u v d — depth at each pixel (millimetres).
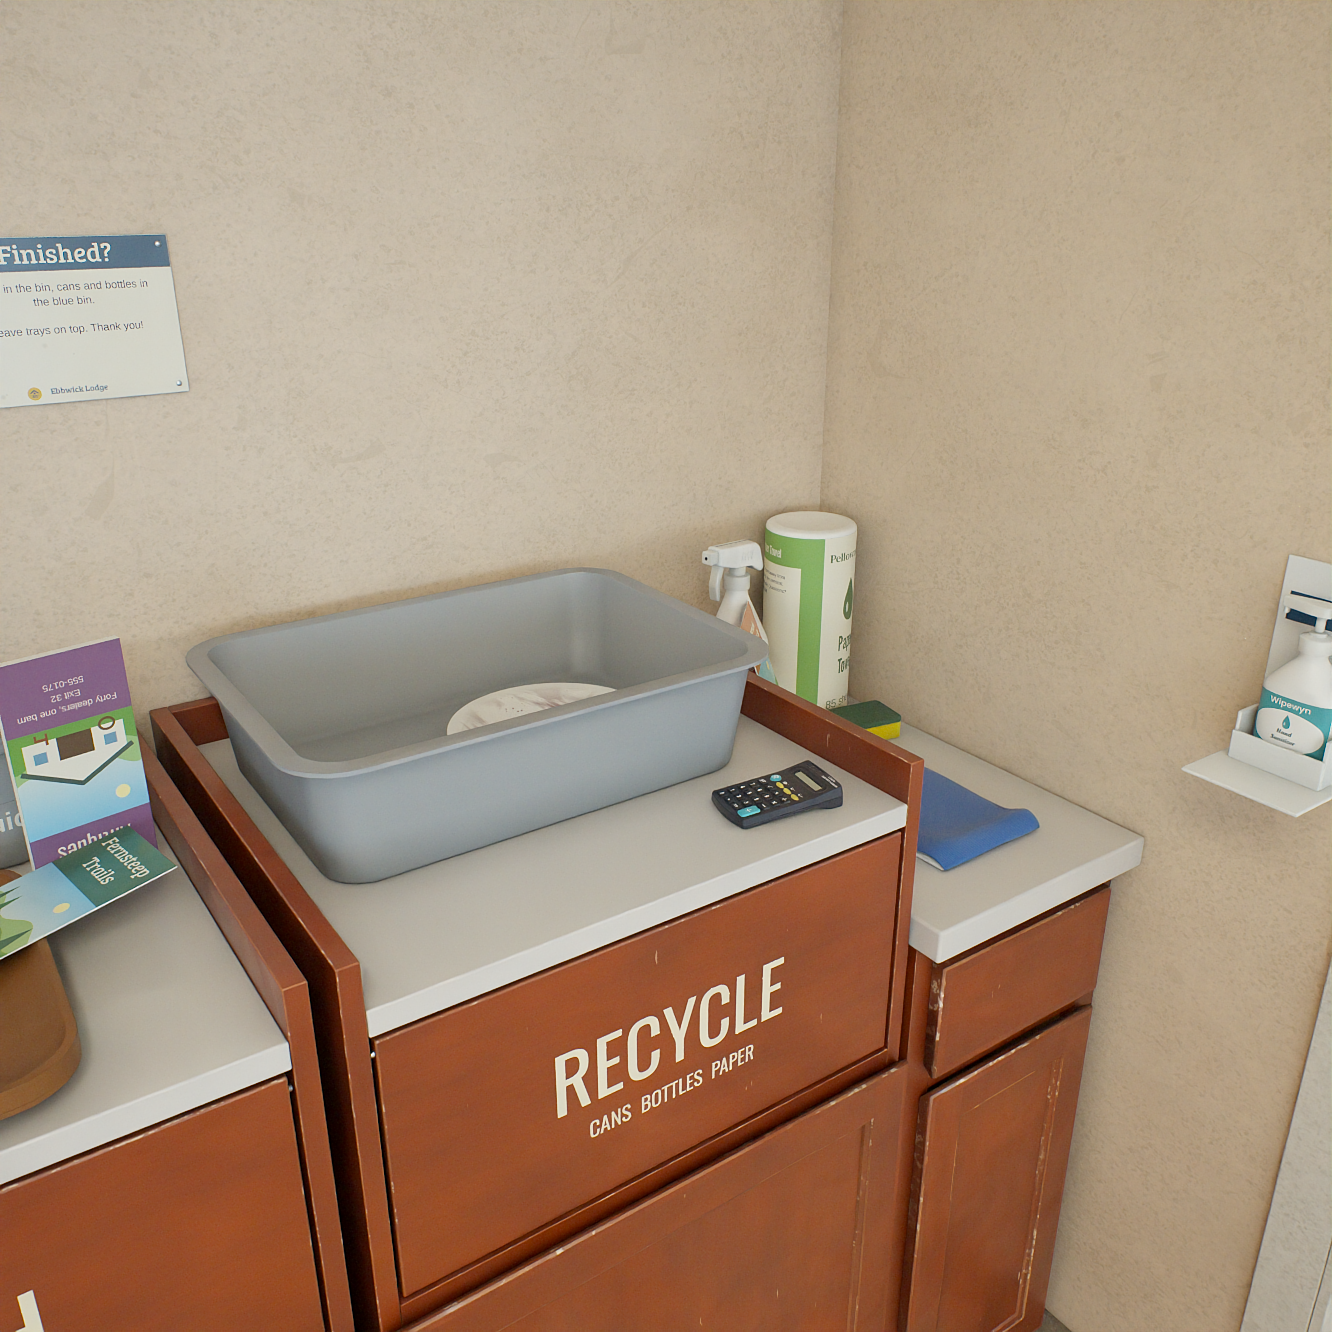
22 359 1122
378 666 1348
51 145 1088
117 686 1010
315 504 1331
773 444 1682
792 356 1653
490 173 1329
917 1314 1478
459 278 1346
